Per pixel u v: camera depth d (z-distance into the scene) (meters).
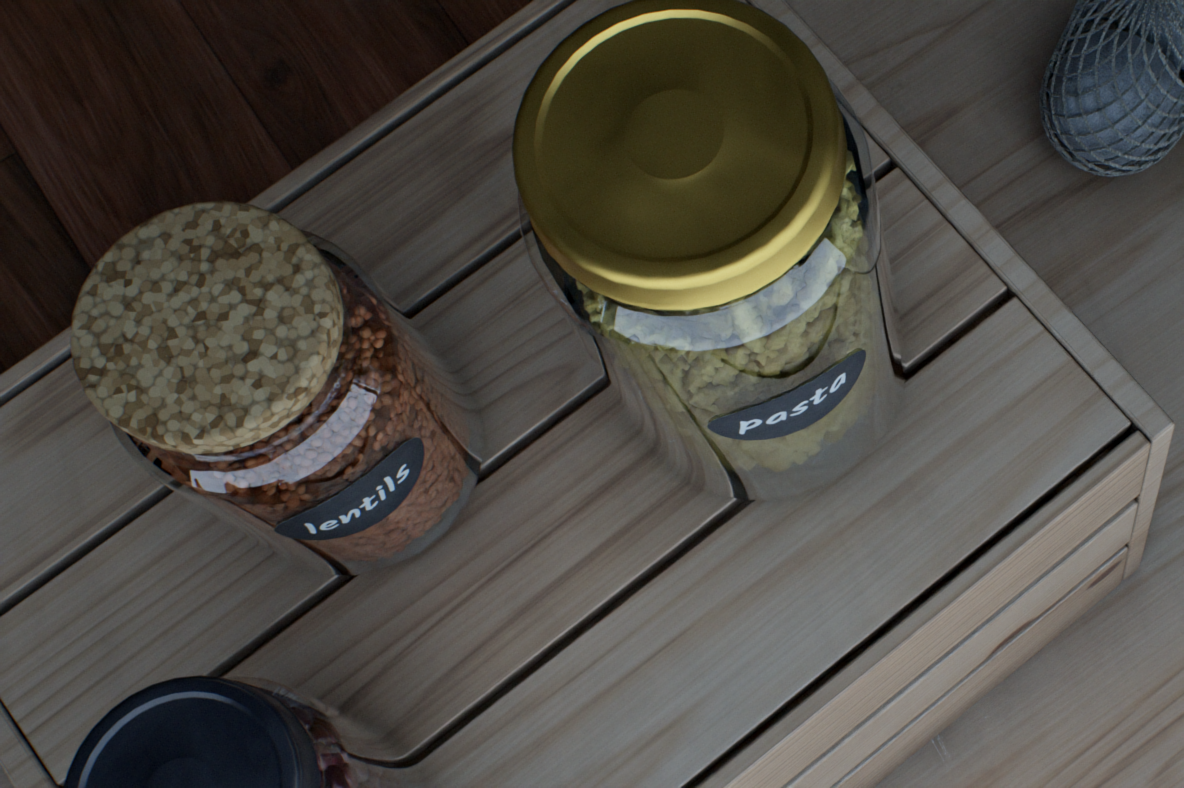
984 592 0.667
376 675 0.651
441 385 0.624
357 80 1.640
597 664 0.649
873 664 0.642
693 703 0.642
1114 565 0.817
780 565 0.656
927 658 0.692
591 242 0.489
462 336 0.690
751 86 0.503
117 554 0.670
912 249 0.692
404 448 0.596
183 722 0.537
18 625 0.664
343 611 0.659
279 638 0.658
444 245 0.702
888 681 0.676
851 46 0.968
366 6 1.663
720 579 0.656
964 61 0.962
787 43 0.505
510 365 0.686
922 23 0.970
